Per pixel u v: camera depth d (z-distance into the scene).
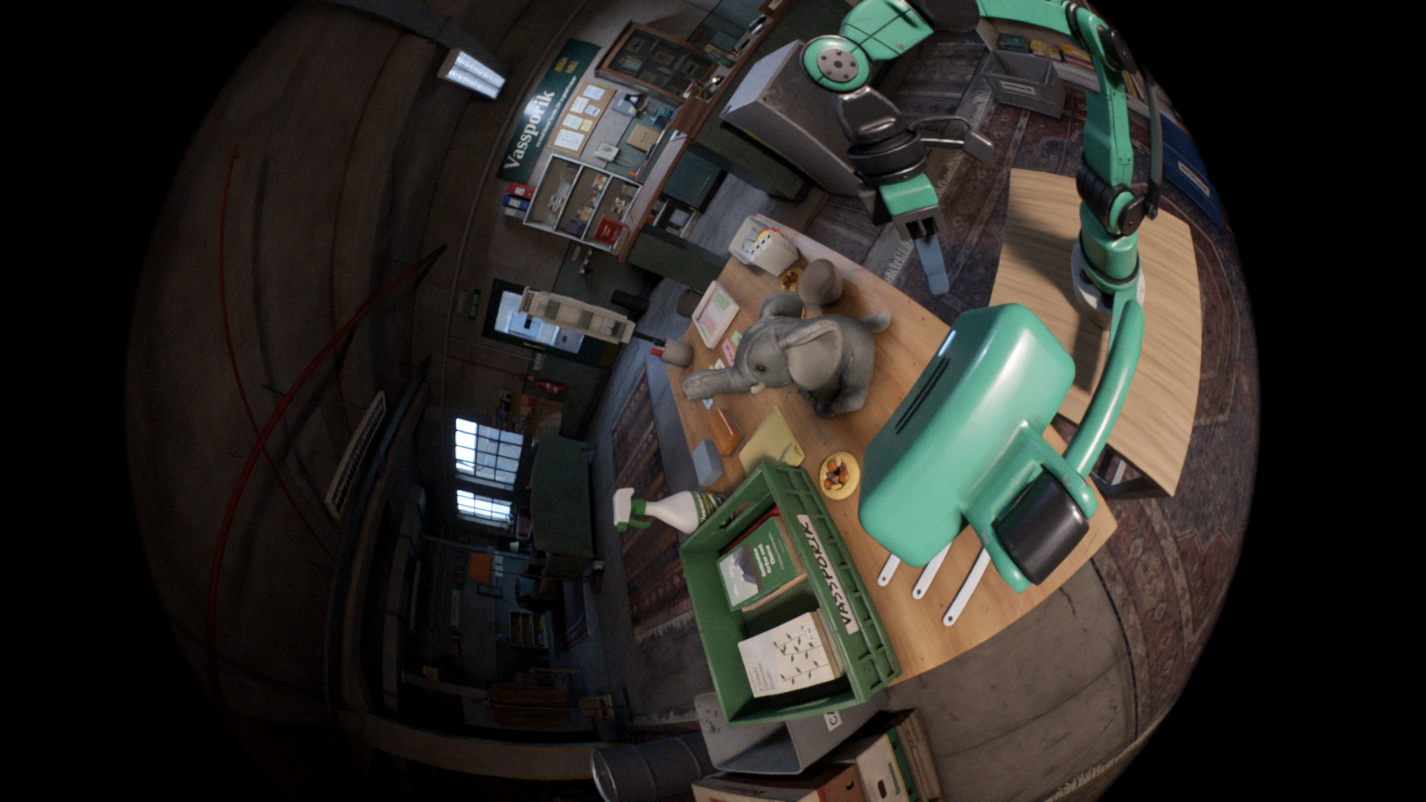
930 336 0.421
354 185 1.079
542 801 2.443
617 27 1.895
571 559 3.480
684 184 3.194
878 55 0.086
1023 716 0.255
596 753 1.117
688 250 2.124
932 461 0.079
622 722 2.326
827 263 0.603
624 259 1.968
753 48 1.124
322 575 1.465
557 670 3.511
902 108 1.175
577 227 3.438
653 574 2.535
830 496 0.514
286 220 0.590
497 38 1.470
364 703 0.929
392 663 1.991
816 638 0.370
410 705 2.540
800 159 1.424
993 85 0.488
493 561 7.154
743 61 1.192
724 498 0.764
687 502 0.701
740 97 1.134
